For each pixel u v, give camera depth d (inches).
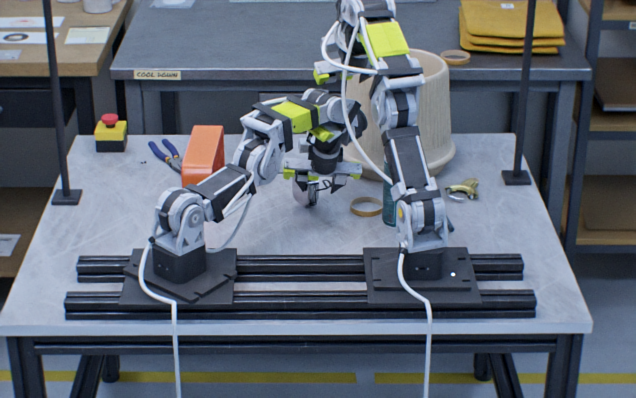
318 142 91.99
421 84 82.68
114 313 82.52
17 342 83.84
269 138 86.48
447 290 82.65
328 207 98.51
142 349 83.79
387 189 93.78
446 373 124.20
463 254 86.76
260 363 126.07
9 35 121.19
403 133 83.95
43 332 82.65
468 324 82.40
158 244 83.52
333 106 89.31
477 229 94.86
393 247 88.50
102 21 125.21
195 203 82.47
